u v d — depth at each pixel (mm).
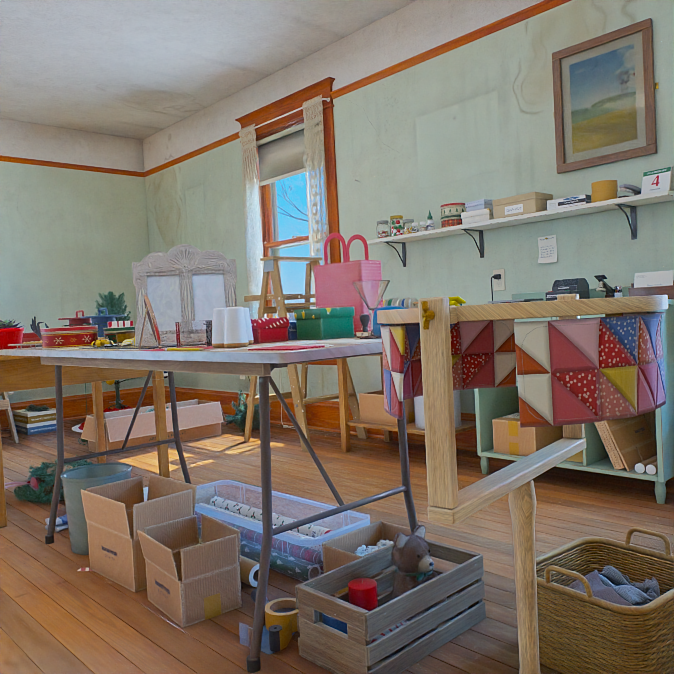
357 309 1980
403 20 3866
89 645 1650
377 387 4209
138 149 6306
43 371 2818
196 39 4152
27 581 2095
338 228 4369
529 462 1164
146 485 3268
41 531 2609
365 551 1963
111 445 4082
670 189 2784
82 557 2288
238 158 5181
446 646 1552
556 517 2446
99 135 6043
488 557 2090
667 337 2561
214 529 1943
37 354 2234
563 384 904
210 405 4570
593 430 2805
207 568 1758
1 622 1808
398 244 4003
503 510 2564
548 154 3242
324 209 4397
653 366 981
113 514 2007
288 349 1319
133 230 6260
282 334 1854
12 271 5513
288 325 1866
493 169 3476
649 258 2918
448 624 1571
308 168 4599
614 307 909
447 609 1568
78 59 4364
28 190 5609
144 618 1786
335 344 1485
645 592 1500
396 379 1046
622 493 2705
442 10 3657
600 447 2848
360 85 4142
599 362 915
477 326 1364
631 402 935
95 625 1759
